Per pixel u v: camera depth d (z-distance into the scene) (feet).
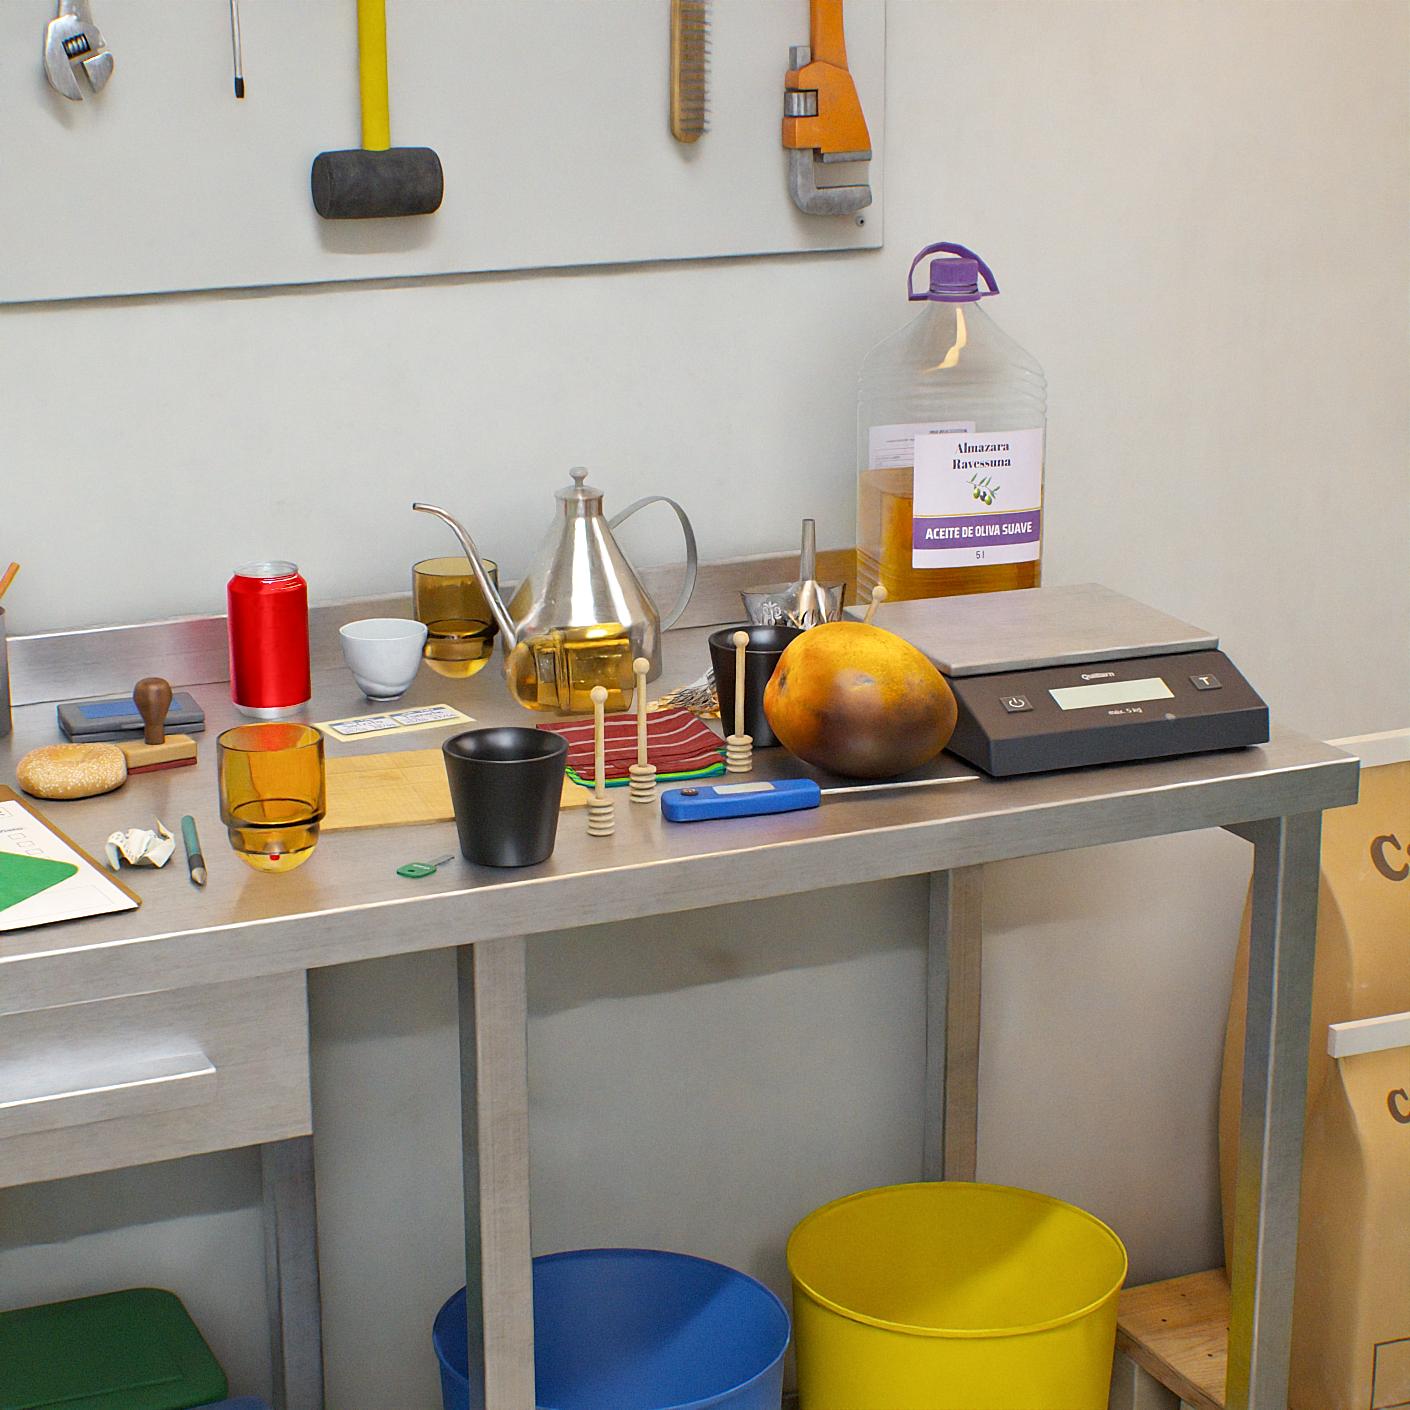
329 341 8.600
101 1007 6.682
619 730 8.022
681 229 8.908
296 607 8.219
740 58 8.854
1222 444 9.971
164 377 8.424
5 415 8.262
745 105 8.897
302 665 8.276
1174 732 7.862
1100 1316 8.566
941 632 8.183
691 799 7.385
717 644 8.062
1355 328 10.084
